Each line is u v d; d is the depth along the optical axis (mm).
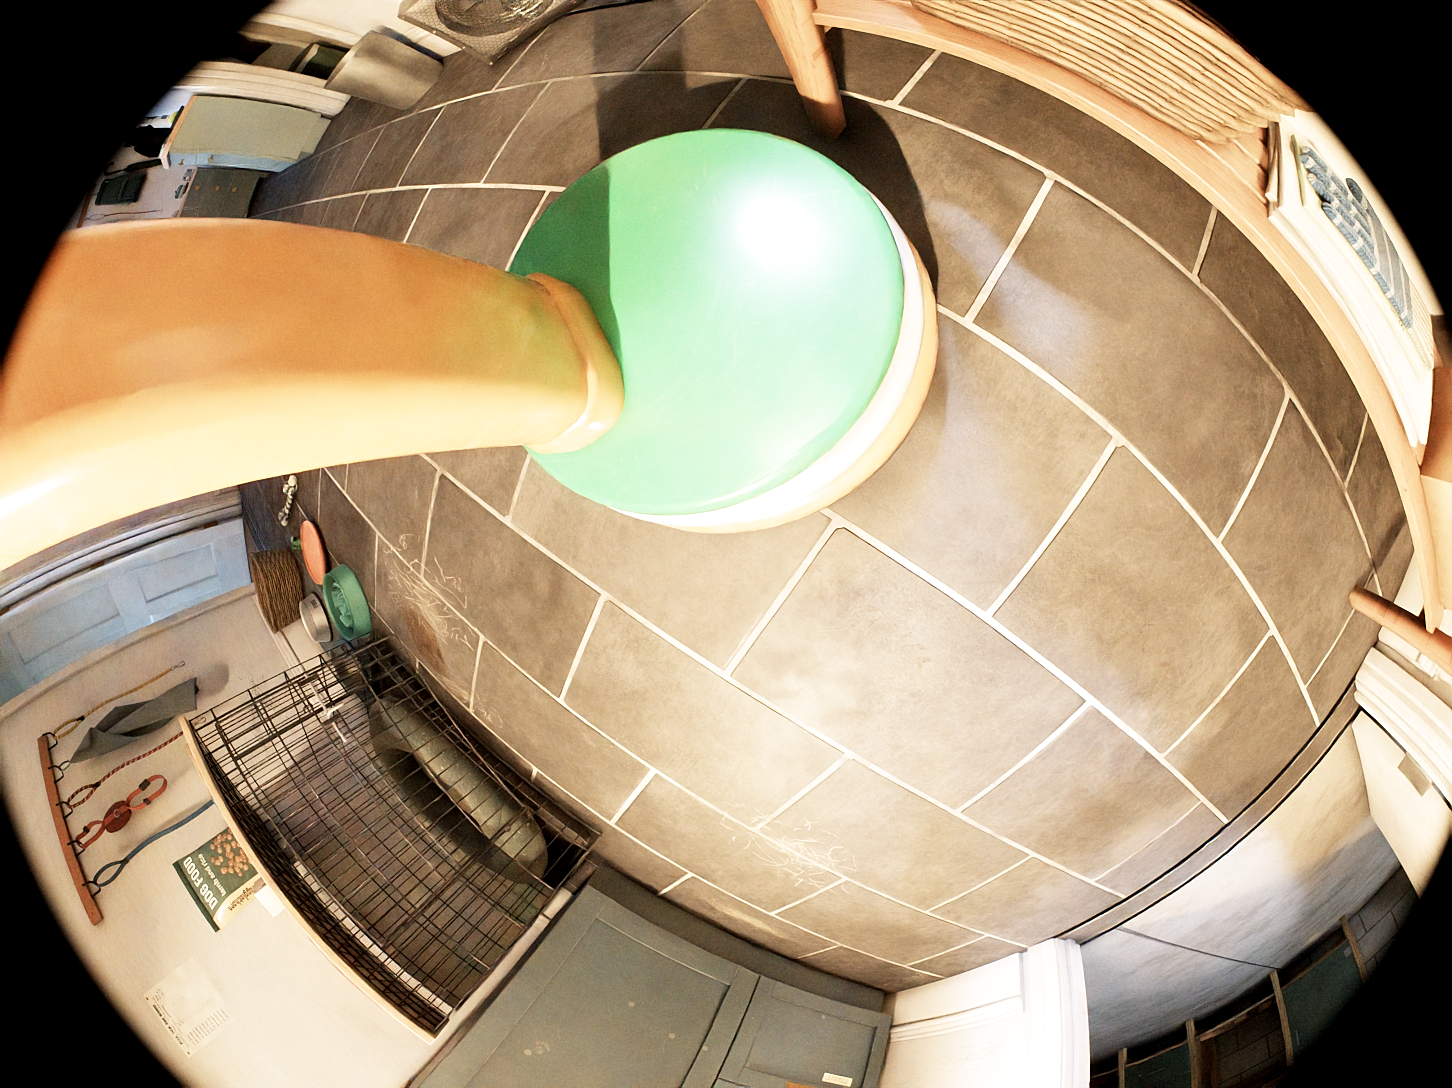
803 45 145
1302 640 243
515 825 768
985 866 532
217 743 649
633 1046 468
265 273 67
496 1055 338
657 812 721
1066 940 525
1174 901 410
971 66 179
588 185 239
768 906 732
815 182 197
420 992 540
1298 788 253
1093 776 429
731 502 299
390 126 414
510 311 202
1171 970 444
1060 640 403
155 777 357
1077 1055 238
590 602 600
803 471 288
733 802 643
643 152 216
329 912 552
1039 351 322
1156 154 82
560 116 353
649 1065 437
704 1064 467
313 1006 301
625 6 213
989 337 338
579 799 796
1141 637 363
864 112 266
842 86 253
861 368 237
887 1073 503
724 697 576
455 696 839
